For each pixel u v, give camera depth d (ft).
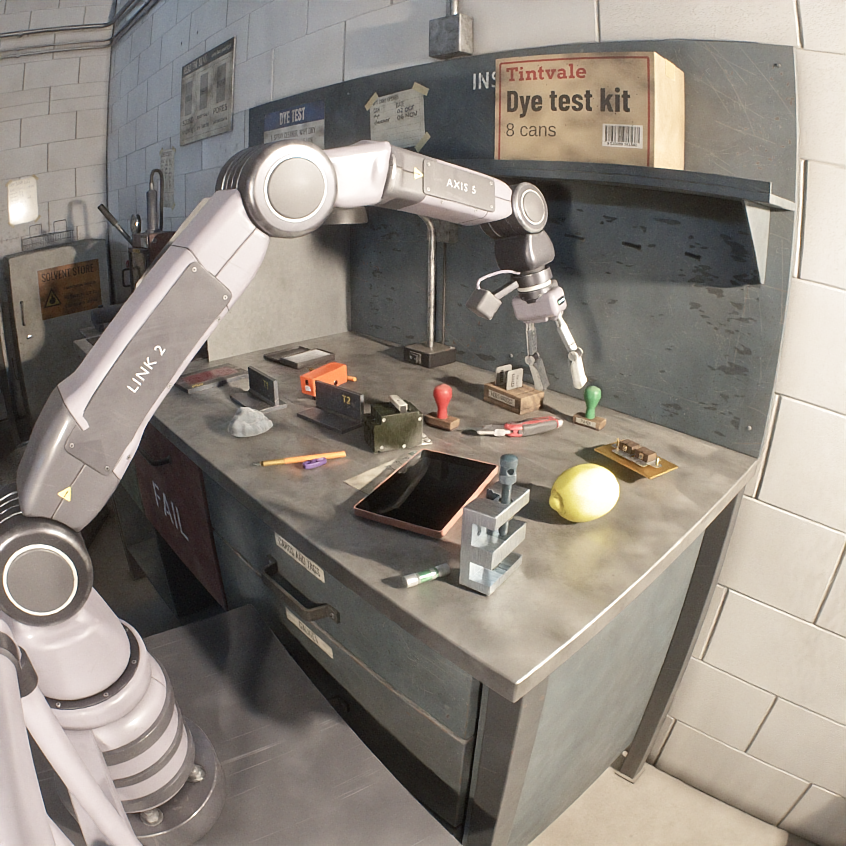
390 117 4.454
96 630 1.353
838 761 2.894
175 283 1.316
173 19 7.274
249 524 2.933
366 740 2.689
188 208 7.916
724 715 3.618
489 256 4.151
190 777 1.690
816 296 2.642
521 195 1.970
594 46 3.039
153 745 1.473
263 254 1.447
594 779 3.652
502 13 3.489
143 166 9.111
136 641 1.594
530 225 2.008
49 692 1.289
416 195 1.695
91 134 10.373
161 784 1.506
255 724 2.152
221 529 3.287
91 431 1.263
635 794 3.954
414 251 4.683
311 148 1.400
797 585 3.069
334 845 1.638
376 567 2.195
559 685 2.378
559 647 1.787
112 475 1.329
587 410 3.448
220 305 1.411
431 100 4.106
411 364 4.572
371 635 2.313
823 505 2.866
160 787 1.504
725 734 3.630
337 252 5.185
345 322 5.482
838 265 2.497
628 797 3.934
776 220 2.626
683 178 2.430
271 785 1.867
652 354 3.432
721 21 2.468
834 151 2.302
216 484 3.145
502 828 2.219
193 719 2.131
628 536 2.385
